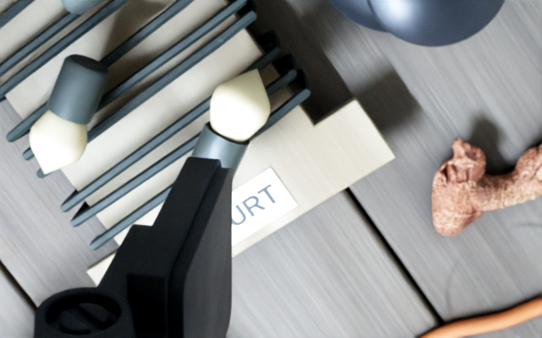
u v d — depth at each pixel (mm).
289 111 388
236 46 393
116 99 406
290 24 408
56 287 456
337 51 409
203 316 140
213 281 147
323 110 417
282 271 440
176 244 130
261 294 444
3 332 467
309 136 400
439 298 434
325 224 431
